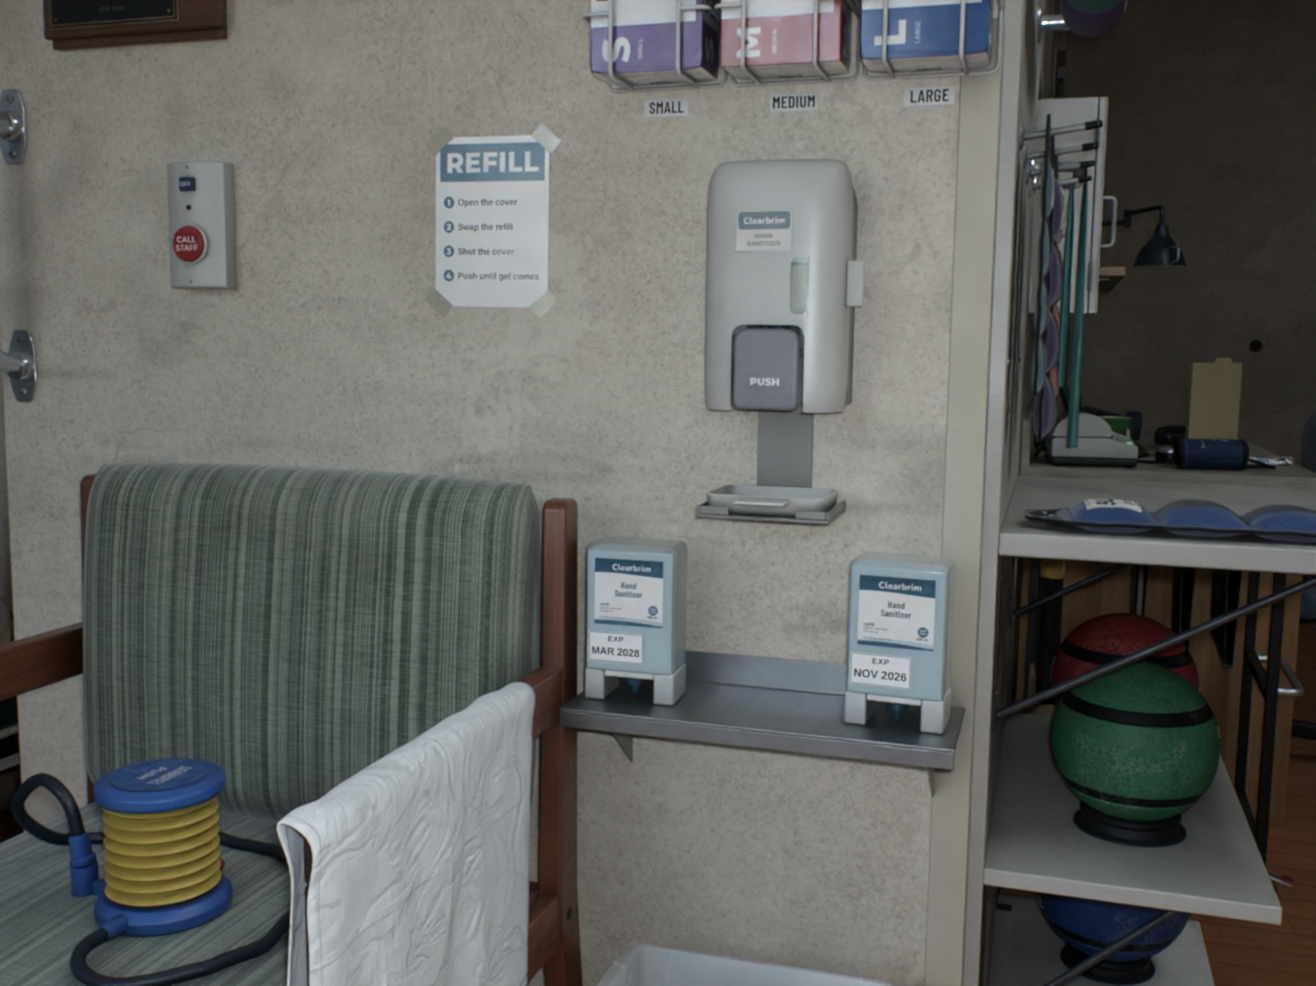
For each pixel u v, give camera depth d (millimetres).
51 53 1581
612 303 1394
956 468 1298
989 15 1178
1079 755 1454
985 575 1353
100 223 1587
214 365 1558
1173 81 5888
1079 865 1399
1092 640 1705
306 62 1476
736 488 1363
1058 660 1744
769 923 1416
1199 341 5974
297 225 1502
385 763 995
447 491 1305
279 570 1343
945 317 1288
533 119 1399
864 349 1316
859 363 1319
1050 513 1408
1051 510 1430
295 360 1523
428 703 1295
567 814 1353
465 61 1416
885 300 1304
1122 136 5979
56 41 1563
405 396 1483
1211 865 1404
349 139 1470
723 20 1250
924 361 1299
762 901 1416
